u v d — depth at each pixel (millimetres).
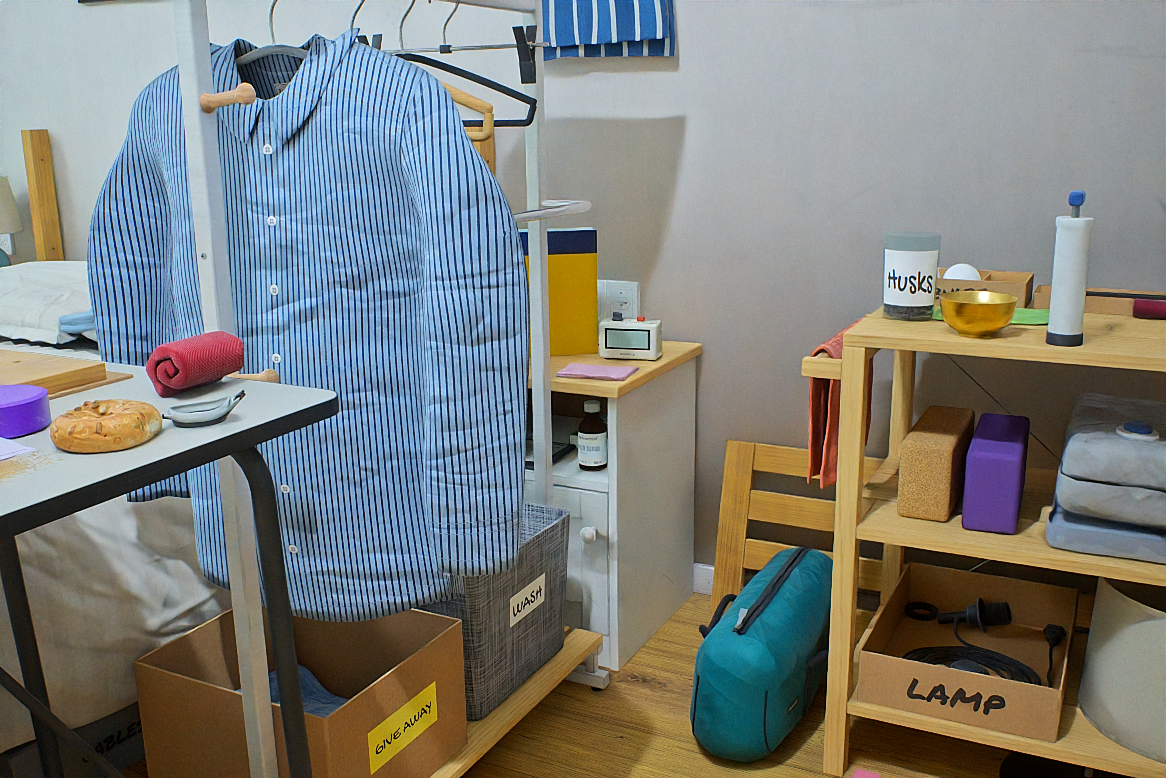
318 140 1209
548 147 2296
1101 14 1781
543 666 1841
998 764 1722
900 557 1957
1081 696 1633
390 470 1323
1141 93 1781
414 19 2373
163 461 874
